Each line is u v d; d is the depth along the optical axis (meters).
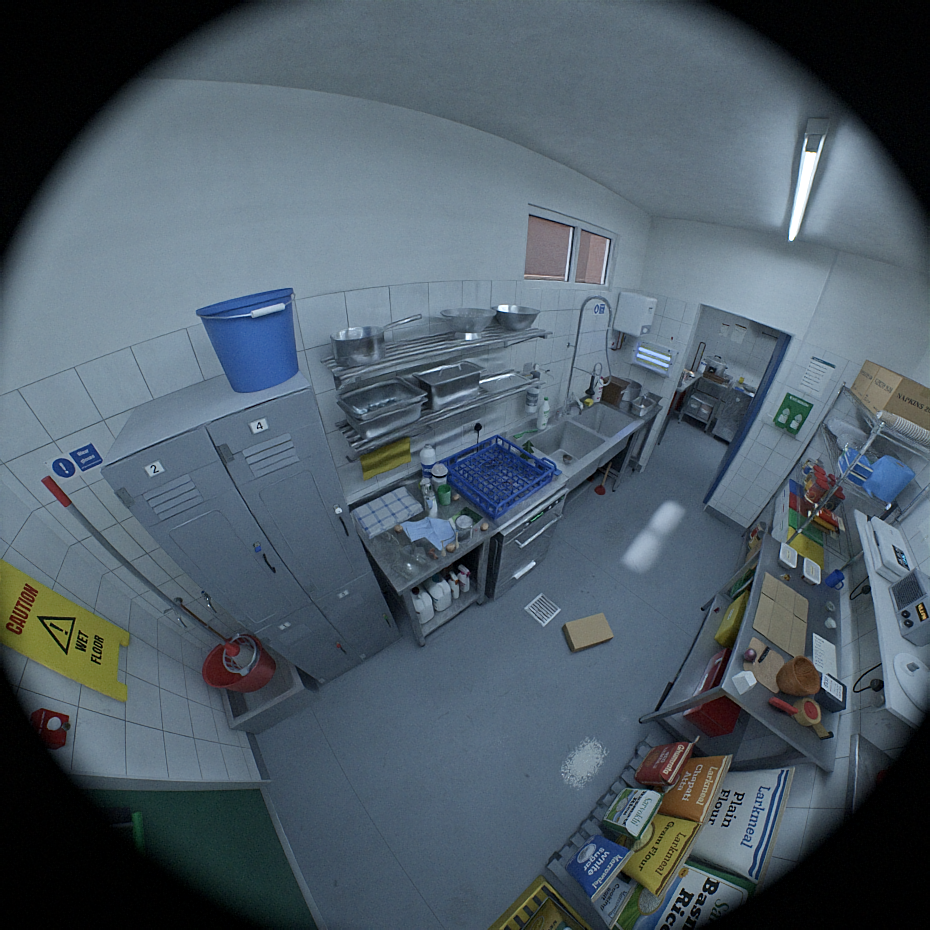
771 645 0.904
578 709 1.461
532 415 2.332
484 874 0.769
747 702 0.744
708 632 1.544
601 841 0.734
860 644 0.713
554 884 0.718
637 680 1.570
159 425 0.576
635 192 1.537
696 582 2.144
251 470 0.709
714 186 1.048
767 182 0.787
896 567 0.591
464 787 1.119
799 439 1.853
